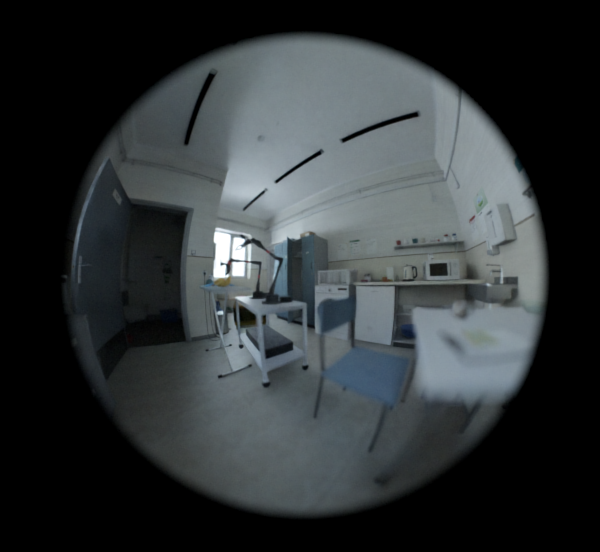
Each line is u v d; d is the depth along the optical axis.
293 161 1.941
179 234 2.384
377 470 0.186
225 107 0.742
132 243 1.499
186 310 1.487
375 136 1.250
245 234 3.877
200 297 1.677
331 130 1.275
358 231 2.342
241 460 0.258
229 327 2.307
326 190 2.801
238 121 1.003
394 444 0.300
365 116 0.957
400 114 0.767
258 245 1.225
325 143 1.530
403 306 1.783
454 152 0.667
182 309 1.447
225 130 1.088
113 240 0.583
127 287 1.405
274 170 2.145
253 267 4.052
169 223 2.160
